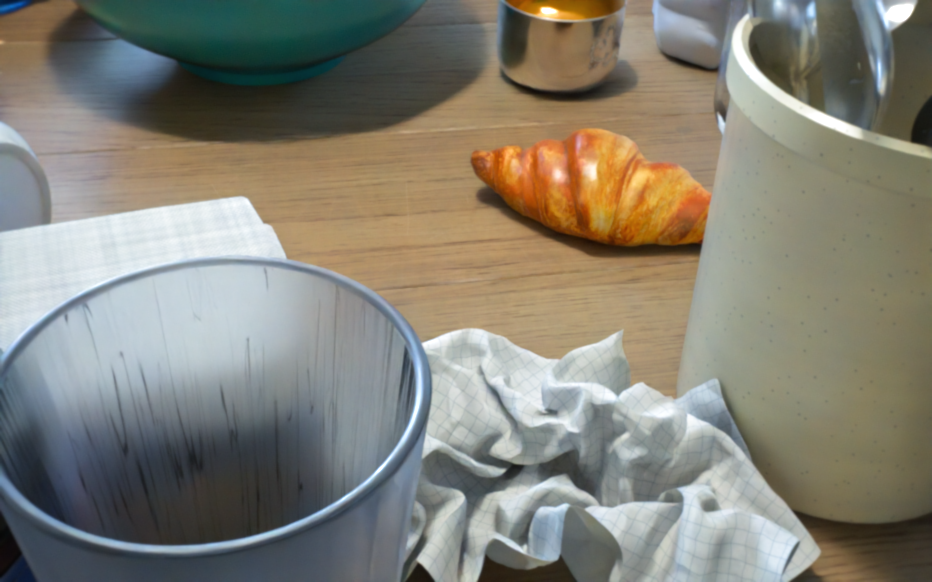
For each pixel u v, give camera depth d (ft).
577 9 2.222
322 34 1.868
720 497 1.219
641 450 1.200
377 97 2.074
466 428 1.263
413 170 1.862
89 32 2.249
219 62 1.908
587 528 1.126
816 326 1.120
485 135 1.973
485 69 2.194
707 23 2.164
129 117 1.967
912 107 1.330
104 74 2.099
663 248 1.706
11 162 1.419
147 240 1.212
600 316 1.559
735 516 1.140
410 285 1.600
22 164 1.441
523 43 2.045
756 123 1.077
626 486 1.198
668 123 2.043
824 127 1.003
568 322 1.544
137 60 2.155
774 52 1.189
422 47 2.265
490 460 1.299
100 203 1.736
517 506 1.197
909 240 1.023
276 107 2.023
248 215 1.262
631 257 1.682
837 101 1.078
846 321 1.099
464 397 1.271
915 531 1.260
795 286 1.115
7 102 1.991
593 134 1.697
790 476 1.242
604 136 1.697
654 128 2.025
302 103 2.040
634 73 2.211
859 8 0.932
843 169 1.008
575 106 2.081
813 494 1.242
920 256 1.030
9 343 1.061
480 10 2.436
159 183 1.792
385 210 1.757
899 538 1.251
